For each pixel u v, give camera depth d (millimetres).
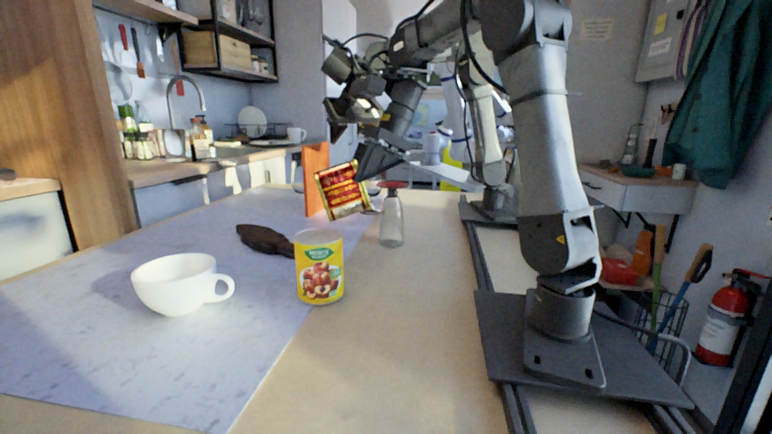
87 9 774
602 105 1744
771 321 942
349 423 323
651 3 1561
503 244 784
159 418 325
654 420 320
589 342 387
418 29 529
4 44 812
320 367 395
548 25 376
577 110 1771
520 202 407
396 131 613
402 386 368
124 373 381
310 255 498
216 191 1259
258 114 2122
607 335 416
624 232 1825
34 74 819
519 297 502
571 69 1725
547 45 369
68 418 326
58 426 318
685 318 1346
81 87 805
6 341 432
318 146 989
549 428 320
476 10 428
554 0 396
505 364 365
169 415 328
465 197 1152
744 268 1102
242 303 524
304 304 523
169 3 1542
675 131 1170
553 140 372
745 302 1048
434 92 6424
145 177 940
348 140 2934
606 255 1703
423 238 818
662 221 1520
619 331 424
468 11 439
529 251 406
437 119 6550
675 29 1378
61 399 345
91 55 789
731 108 1059
